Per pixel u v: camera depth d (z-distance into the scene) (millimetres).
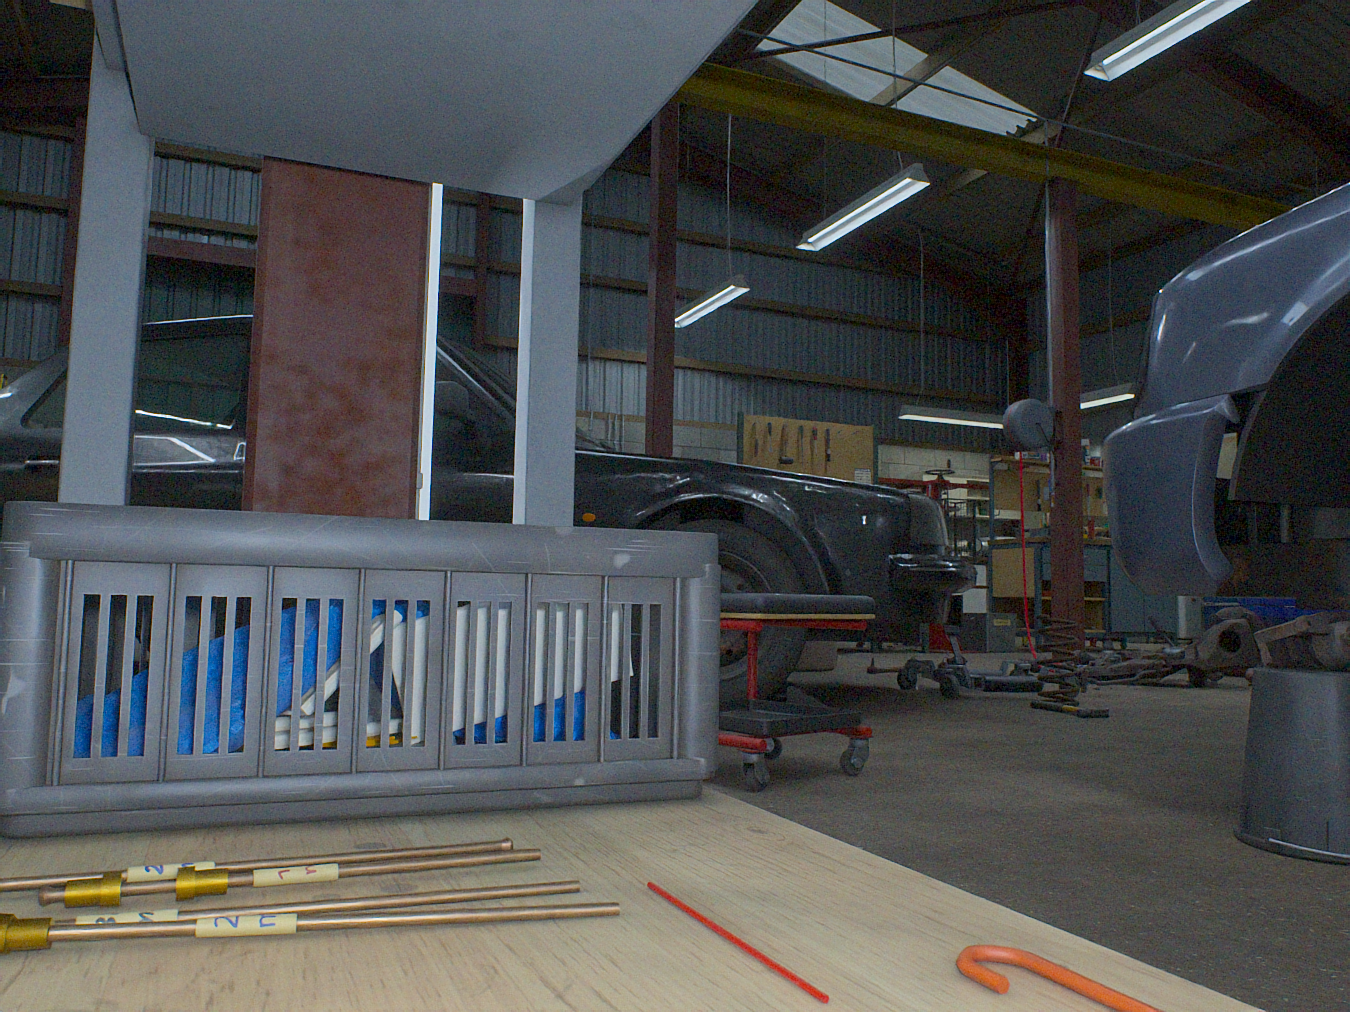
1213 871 1406
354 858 423
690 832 498
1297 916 1202
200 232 9740
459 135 783
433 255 1048
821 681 4714
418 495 1020
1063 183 6861
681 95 5848
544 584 556
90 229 771
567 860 441
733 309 11953
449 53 664
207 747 493
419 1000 284
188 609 725
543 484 894
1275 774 1537
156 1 609
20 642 454
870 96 10192
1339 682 1497
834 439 8225
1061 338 6761
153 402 9574
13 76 9233
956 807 1830
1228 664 4672
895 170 11387
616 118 751
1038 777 2165
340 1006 279
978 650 7983
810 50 6179
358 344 951
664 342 6997
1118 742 2747
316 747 505
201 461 3505
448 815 526
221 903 369
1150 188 7283
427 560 526
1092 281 12186
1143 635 8438
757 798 1884
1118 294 11808
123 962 308
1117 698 4081
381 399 955
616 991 294
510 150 808
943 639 7886
